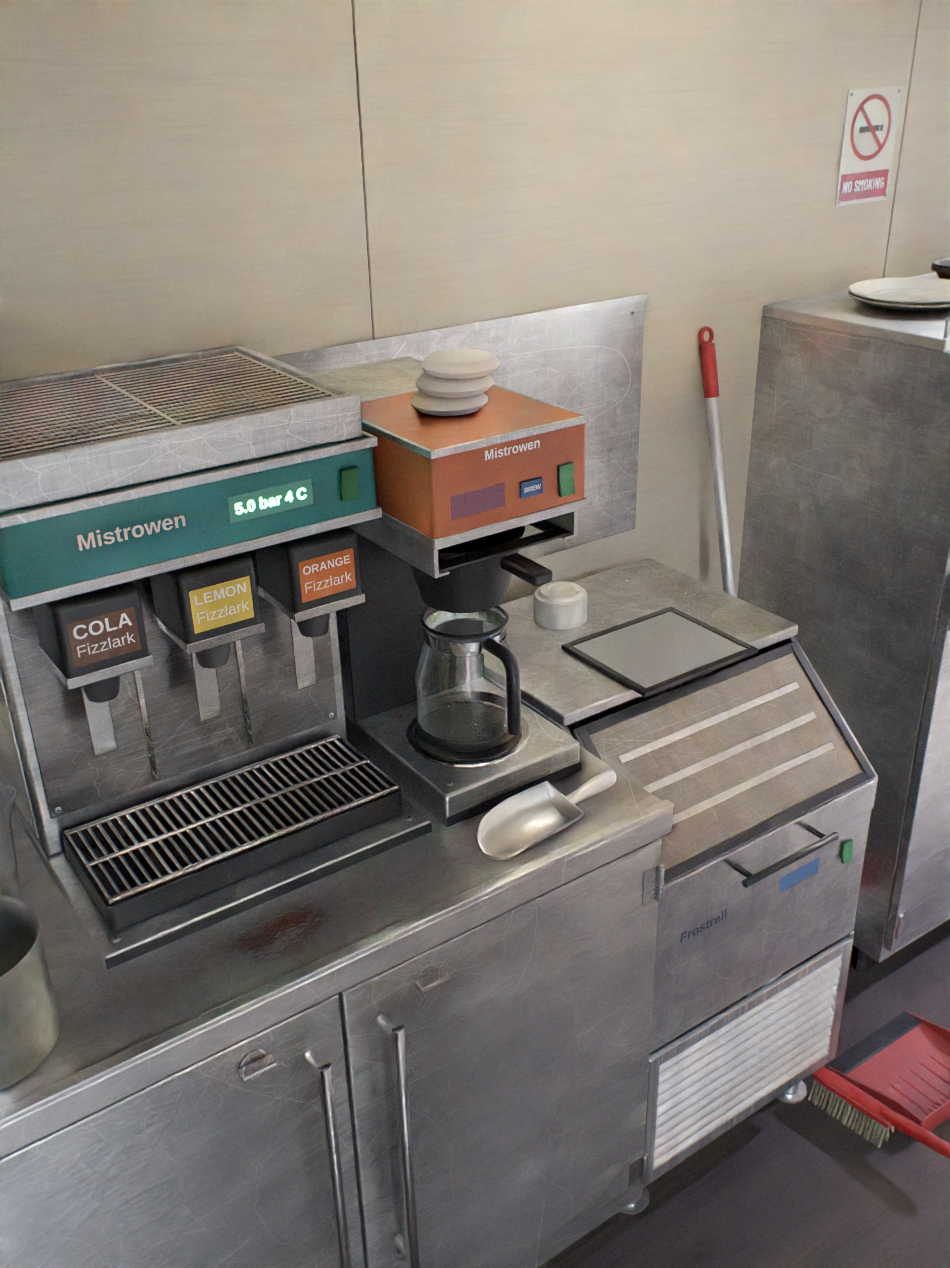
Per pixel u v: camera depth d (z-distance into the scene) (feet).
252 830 4.587
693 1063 6.132
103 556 3.896
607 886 5.011
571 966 5.068
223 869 4.444
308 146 5.286
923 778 7.313
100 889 4.481
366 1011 4.427
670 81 6.295
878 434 6.851
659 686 5.755
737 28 6.425
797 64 6.762
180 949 4.278
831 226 7.402
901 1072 7.424
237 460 4.085
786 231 7.192
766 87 6.692
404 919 4.393
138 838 4.766
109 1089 3.788
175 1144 4.111
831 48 6.867
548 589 6.478
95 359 5.083
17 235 4.734
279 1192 4.511
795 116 6.897
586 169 6.188
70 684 3.954
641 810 4.966
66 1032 3.932
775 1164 6.851
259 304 5.418
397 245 5.714
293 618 4.390
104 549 3.889
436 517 4.281
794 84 6.804
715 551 7.892
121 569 3.949
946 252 8.147
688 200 6.661
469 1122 5.048
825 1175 6.780
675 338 6.984
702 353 7.092
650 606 6.641
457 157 5.731
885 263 7.826
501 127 5.810
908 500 6.804
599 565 7.306
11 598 3.777
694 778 5.747
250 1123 4.286
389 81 5.395
